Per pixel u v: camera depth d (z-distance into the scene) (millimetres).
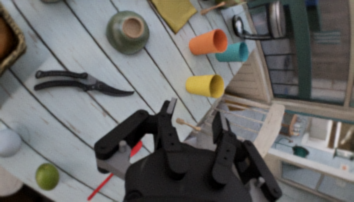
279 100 1202
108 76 367
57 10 269
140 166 84
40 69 272
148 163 87
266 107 812
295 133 2585
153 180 78
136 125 112
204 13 497
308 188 1785
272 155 1866
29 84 262
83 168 355
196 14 499
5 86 230
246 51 526
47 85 274
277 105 769
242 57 540
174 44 466
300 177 2062
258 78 1184
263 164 106
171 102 158
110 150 86
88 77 333
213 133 161
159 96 462
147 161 88
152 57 430
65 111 317
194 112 556
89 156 362
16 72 241
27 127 268
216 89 478
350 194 1319
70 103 322
